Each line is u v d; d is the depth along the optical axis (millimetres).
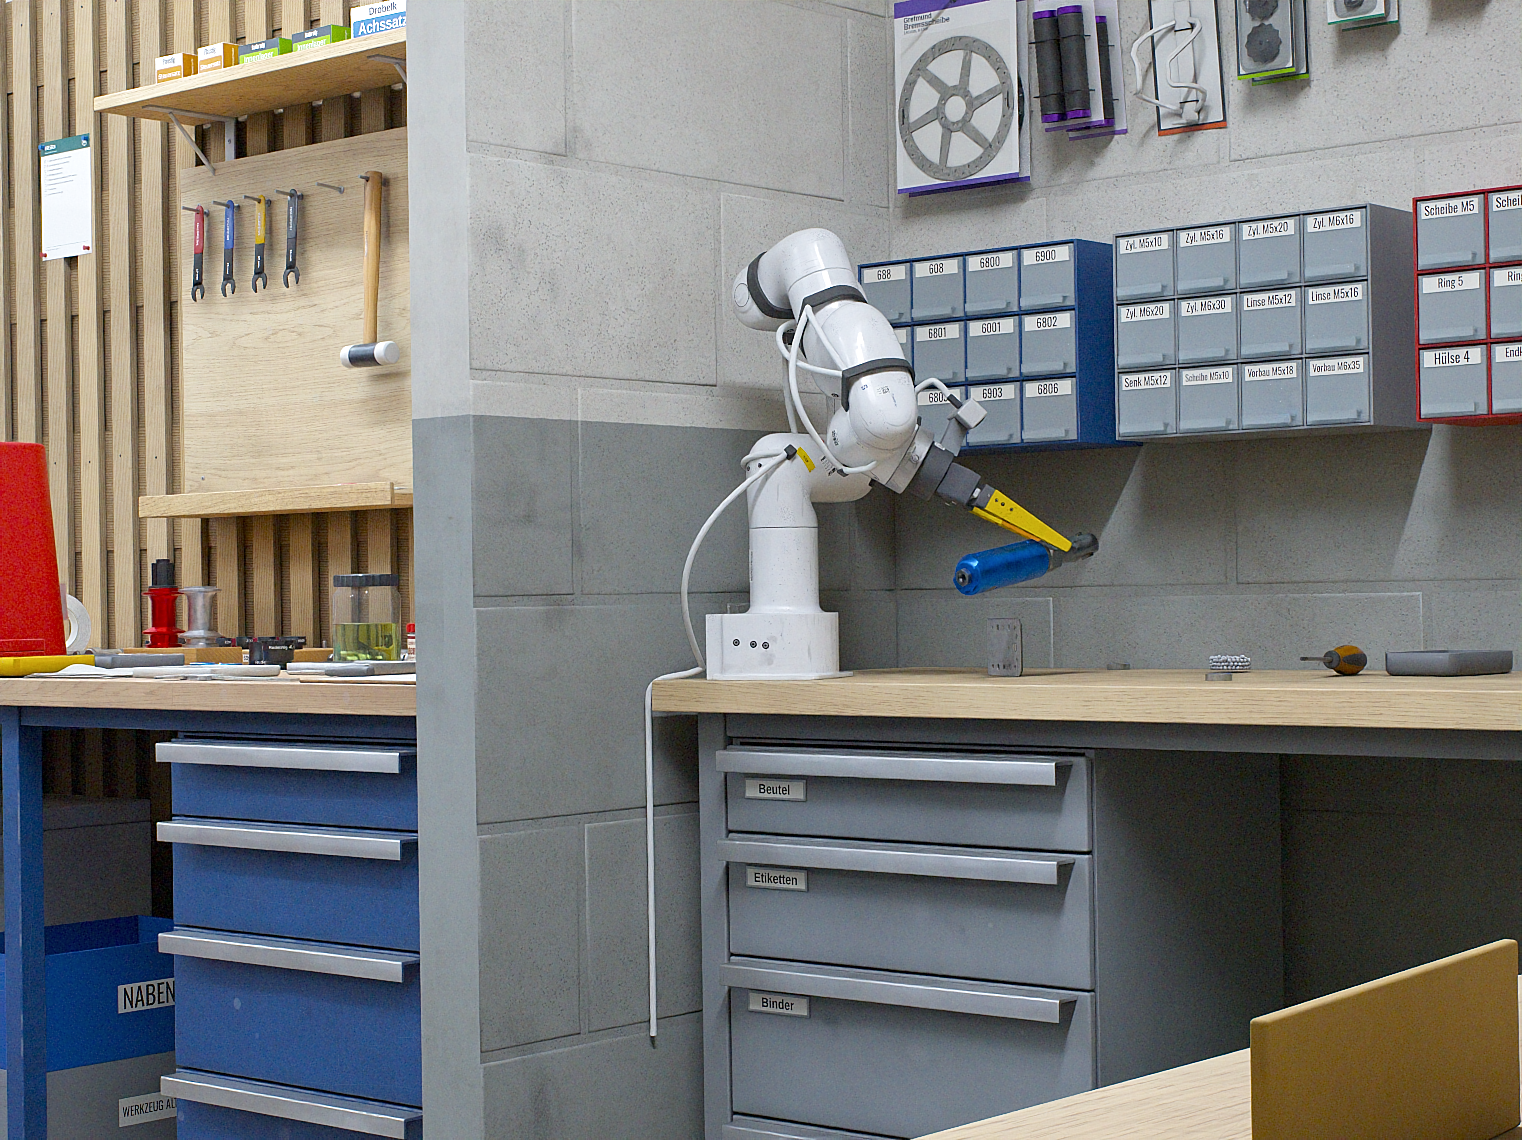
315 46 4051
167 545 4500
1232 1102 495
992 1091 2807
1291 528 3084
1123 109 3227
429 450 2948
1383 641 3007
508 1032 2930
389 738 3176
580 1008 3018
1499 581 2917
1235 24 3069
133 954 3849
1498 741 2434
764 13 3287
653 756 3113
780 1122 3003
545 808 2978
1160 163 3198
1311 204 3064
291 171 4215
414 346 2963
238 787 3327
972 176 3323
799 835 3134
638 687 3096
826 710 2895
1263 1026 374
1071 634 3287
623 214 3090
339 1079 3202
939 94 3356
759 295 3030
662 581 3130
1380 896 3011
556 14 3013
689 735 3161
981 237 3374
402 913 3125
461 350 2913
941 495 2925
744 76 3256
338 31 4034
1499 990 447
